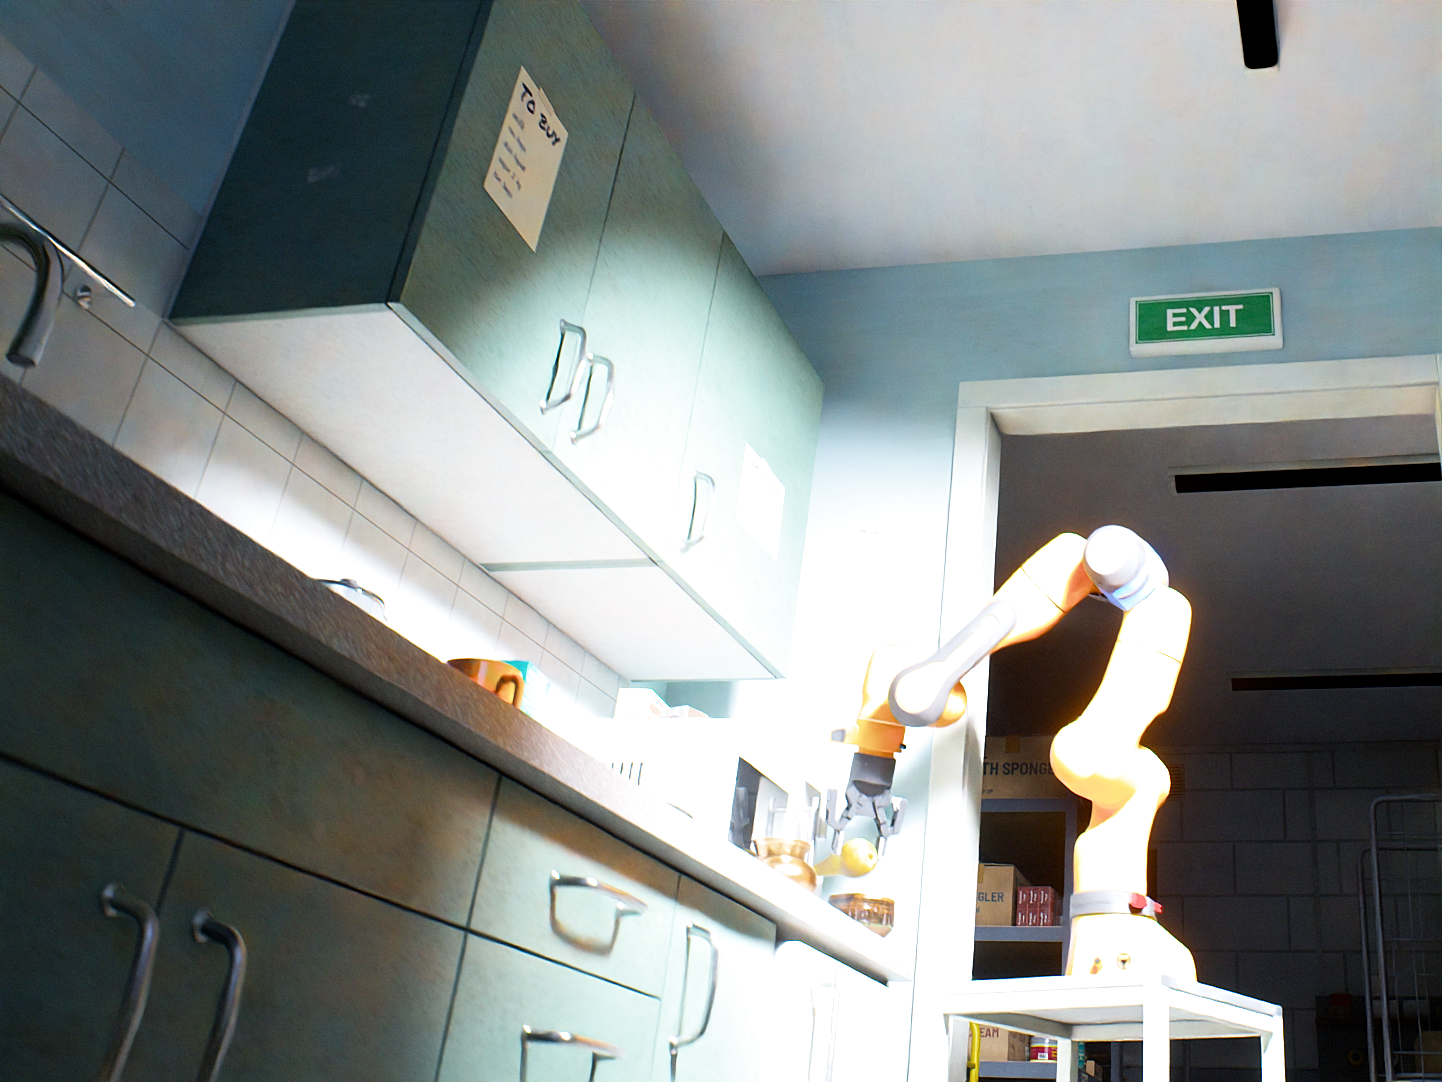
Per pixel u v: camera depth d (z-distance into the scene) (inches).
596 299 88.90
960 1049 107.32
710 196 134.24
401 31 79.84
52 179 65.90
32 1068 35.43
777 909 79.81
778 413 117.02
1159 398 129.66
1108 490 182.80
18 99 64.34
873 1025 92.48
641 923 67.22
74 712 37.75
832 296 142.07
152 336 71.16
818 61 118.34
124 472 38.07
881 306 140.42
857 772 100.47
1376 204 131.55
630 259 93.72
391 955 49.57
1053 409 131.55
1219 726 262.88
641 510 92.63
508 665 63.56
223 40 77.87
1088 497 184.71
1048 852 217.86
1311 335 130.42
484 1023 54.50
